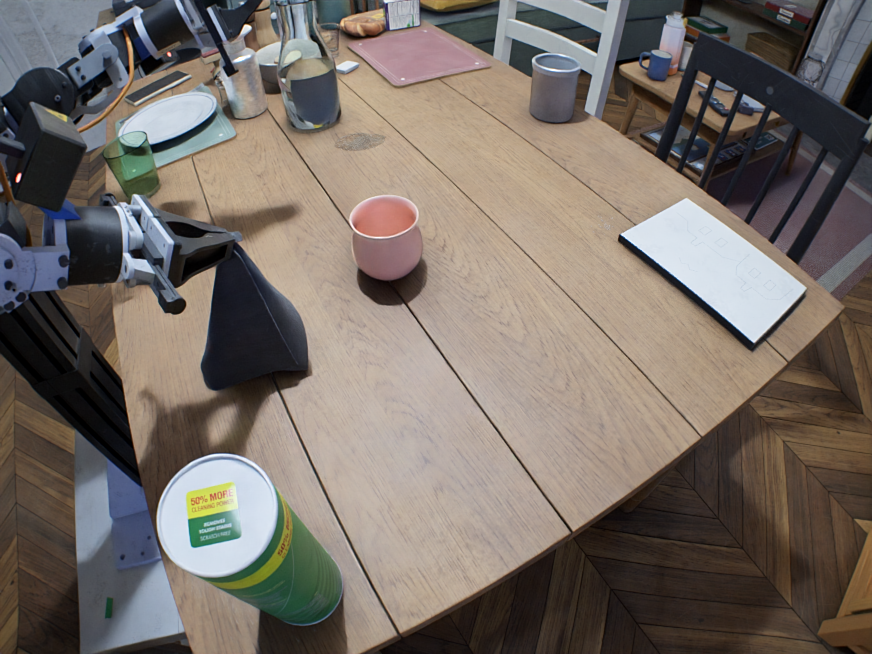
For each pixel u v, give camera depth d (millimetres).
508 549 383
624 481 416
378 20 1106
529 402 472
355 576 370
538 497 411
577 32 2420
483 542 388
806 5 2403
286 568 248
